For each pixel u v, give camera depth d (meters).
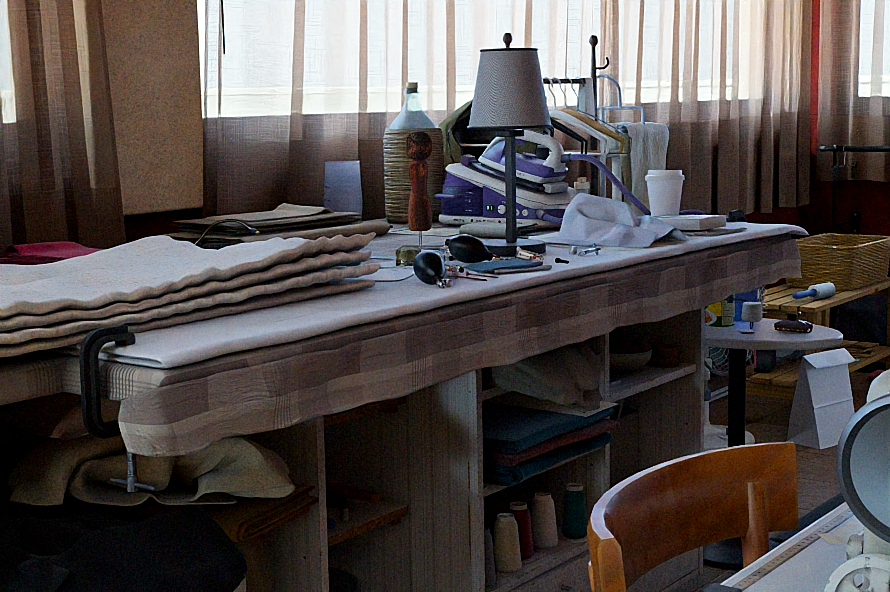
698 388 3.297
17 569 1.856
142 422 1.698
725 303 3.536
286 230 3.198
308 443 2.321
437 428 2.613
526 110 2.633
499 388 2.629
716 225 3.060
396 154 3.626
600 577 1.267
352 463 2.753
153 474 2.061
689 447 3.331
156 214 3.342
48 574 1.832
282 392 1.861
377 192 3.856
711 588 1.067
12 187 2.956
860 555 1.024
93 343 1.744
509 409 2.857
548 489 3.054
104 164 3.092
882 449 0.972
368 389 2.012
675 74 5.236
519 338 2.328
